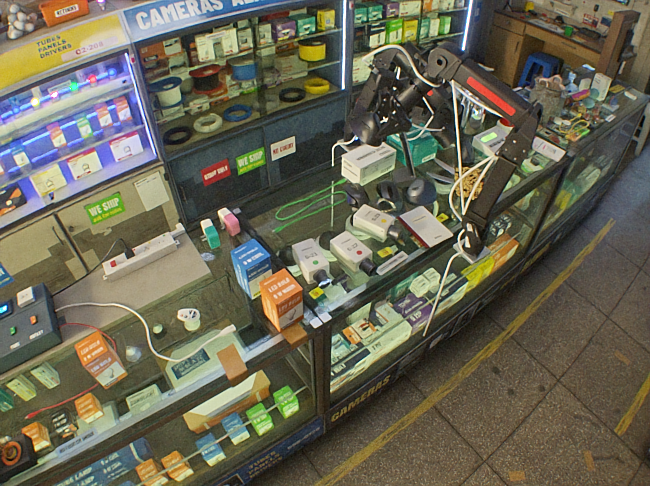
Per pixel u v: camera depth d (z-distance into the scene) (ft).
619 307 6.661
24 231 5.804
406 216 3.973
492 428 5.326
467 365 6.091
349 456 5.176
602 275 7.239
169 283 3.375
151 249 3.527
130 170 6.557
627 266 7.371
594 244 7.851
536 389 5.695
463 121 5.004
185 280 3.398
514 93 2.571
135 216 7.073
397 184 4.306
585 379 5.719
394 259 3.601
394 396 5.793
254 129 7.726
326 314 3.207
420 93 2.923
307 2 6.577
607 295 6.881
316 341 3.269
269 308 3.025
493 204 3.113
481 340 6.398
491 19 14.191
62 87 5.045
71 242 6.506
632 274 7.210
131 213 6.982
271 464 4.747
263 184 8.741
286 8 6.428
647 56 9.823
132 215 7.020
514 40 12.015
